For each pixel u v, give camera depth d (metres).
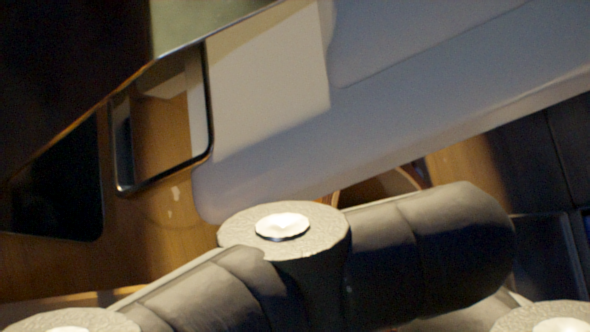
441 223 0.163
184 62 0.519
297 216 0.163
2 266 0.539
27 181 0.554
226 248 0.158
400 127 0.425
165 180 0.505
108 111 0.534
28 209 0.551
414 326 0.190
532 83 0.392
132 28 0.447
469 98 0.406
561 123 0.845
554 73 0.386
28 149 0.486
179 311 0.147
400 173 0.646
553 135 0.836
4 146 0.499
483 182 0.773
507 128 0.803
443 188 0.168
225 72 0.484
